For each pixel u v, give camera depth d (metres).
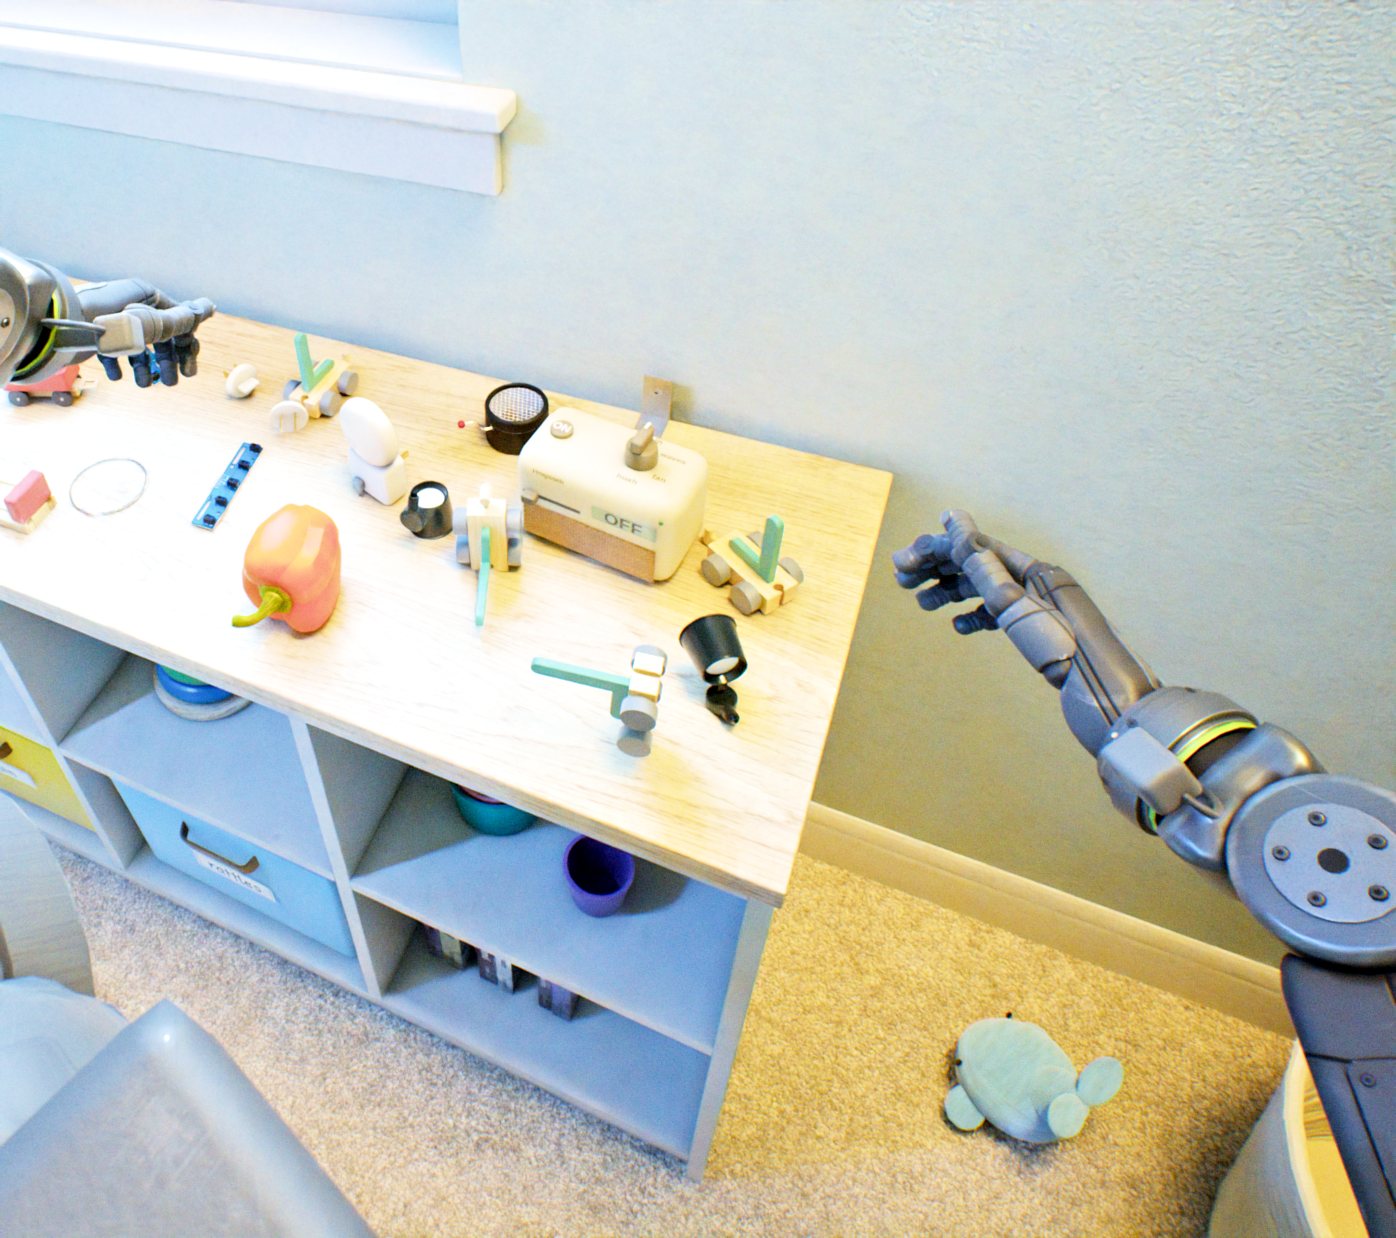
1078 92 0.676
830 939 1.230
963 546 0.555
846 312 0.843
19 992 0.178
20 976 0.195
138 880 1.310
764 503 0.888
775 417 0.936
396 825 1.032
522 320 0.998
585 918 0.951
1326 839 0.406
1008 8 0.664
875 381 0.869
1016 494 0.875
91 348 0.555
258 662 0.831
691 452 0.823
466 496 0.930
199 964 1.289
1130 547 0.858
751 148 0.795
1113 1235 1.017
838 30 0.717
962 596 0.604
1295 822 0.415
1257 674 0.878
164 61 0.961
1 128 1.162
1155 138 0.672
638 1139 1.113
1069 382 0.796
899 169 0.755
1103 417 0.801
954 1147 1.079
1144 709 0.475
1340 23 0.596
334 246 1.047
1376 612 0.799
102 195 1.155
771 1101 1.124
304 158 0.978
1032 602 0.525
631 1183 1.087
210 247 1.129
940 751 1.103
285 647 0.838
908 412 0.873
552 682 0.790
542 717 0.770
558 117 0.851
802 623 0.802
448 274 1.004
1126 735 0.426
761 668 0.779
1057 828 1.096
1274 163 0.652
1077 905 1.146
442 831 1.022
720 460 0.927
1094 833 1.076
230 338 1.127
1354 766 0.891
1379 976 0.384
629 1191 1.083
